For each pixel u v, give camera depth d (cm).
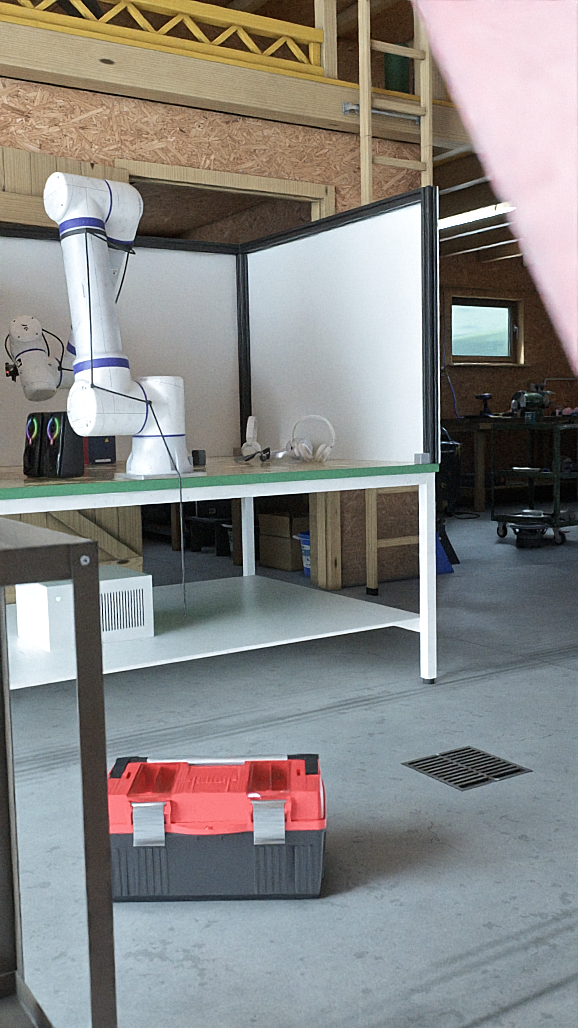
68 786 258.6
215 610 369.9
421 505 343.8
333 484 319.9
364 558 549.9
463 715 311.8
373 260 364.7
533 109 21.9
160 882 194.5
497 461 1026.9
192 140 477.3
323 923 186.1
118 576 324.6
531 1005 159.1
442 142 546.2
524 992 162.7
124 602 321.2
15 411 392.4
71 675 280.6
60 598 309.5
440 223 763.4
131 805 192.0
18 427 393.5
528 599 500.7
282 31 484.6
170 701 334.2
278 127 502.0
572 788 249.8
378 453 370.2
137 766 208.4
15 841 138.4
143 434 289.8
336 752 280.2
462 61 23.7
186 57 455.4
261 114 488.4
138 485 282.2
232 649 308.4
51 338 398.2
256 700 333.2
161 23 797.7
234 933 183.2
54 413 300.7
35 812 241.9
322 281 392.8
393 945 177.9
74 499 273.3
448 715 312.1
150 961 174.4
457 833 224.6
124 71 440.1
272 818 191.3
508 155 22.6
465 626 440.9
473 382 1001.8
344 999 161.8
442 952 175.3
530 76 21.9
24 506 265.9
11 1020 136.1
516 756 273.8
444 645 405.9
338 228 381.4
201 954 176.3
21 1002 140.1
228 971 170.7
